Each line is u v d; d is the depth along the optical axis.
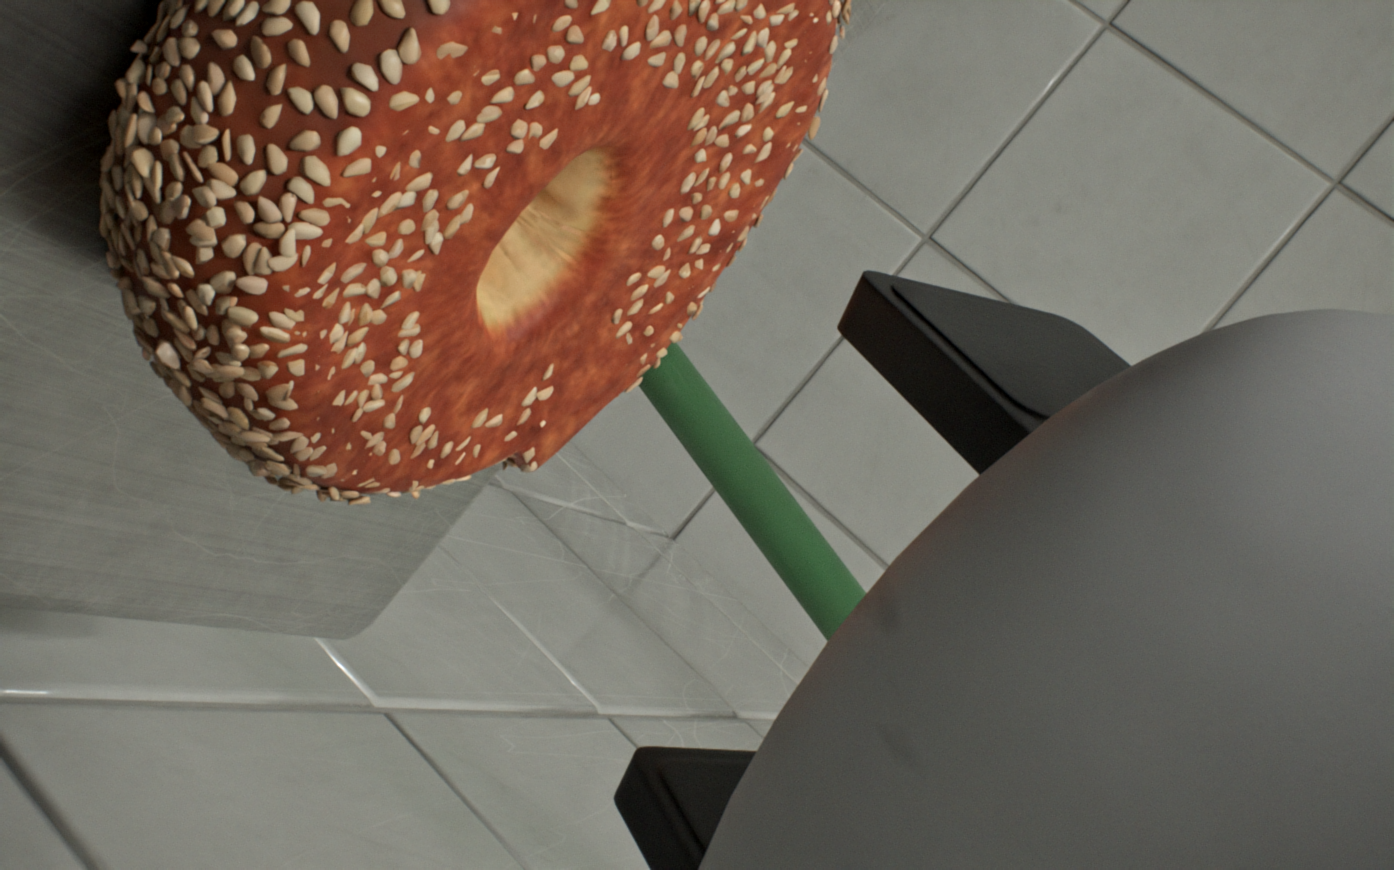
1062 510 0.080
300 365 0.167
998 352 0.107
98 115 0.174
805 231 0.999
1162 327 0.920
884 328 0.108
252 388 0.168
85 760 0.326
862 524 0.958
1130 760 0.071
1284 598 0.071
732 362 1.001
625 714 0.622
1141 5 0.953
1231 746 0.069
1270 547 0.073
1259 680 0.069
